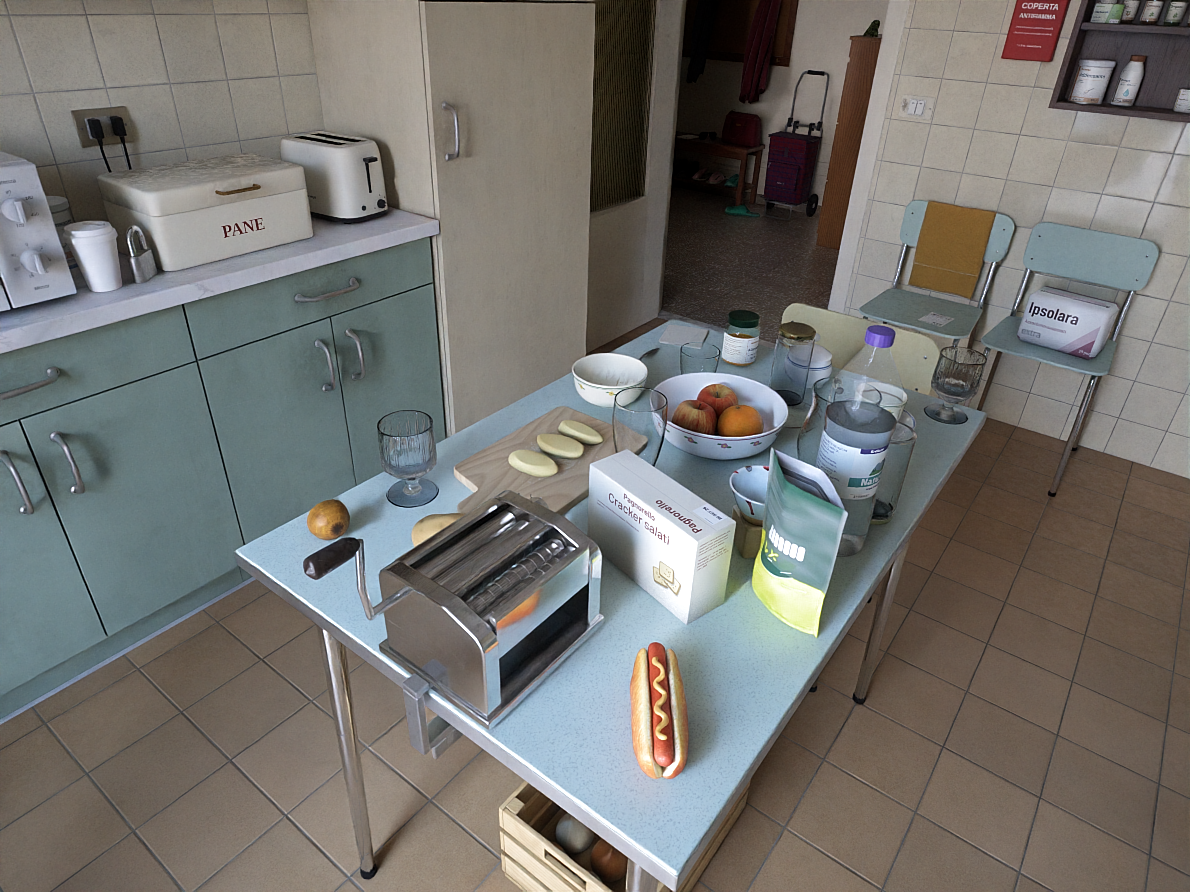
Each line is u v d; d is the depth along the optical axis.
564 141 2.385
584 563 0.848
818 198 5.707
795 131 5.616
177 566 1.828
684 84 5.996
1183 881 1.469
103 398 1.563
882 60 2.783
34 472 1.505
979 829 1.547
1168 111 2.283
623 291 3.520
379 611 0.775
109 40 1.746
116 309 1.493
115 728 1.681
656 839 0.696
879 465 0.981
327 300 1.917
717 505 1.148
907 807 1.583
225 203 1.690
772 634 0.922
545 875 1.321
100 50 1.739
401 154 2.073
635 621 0.933
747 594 0.981
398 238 1.987
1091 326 2.402
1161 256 2.520
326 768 1.614
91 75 1.741
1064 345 2.475
